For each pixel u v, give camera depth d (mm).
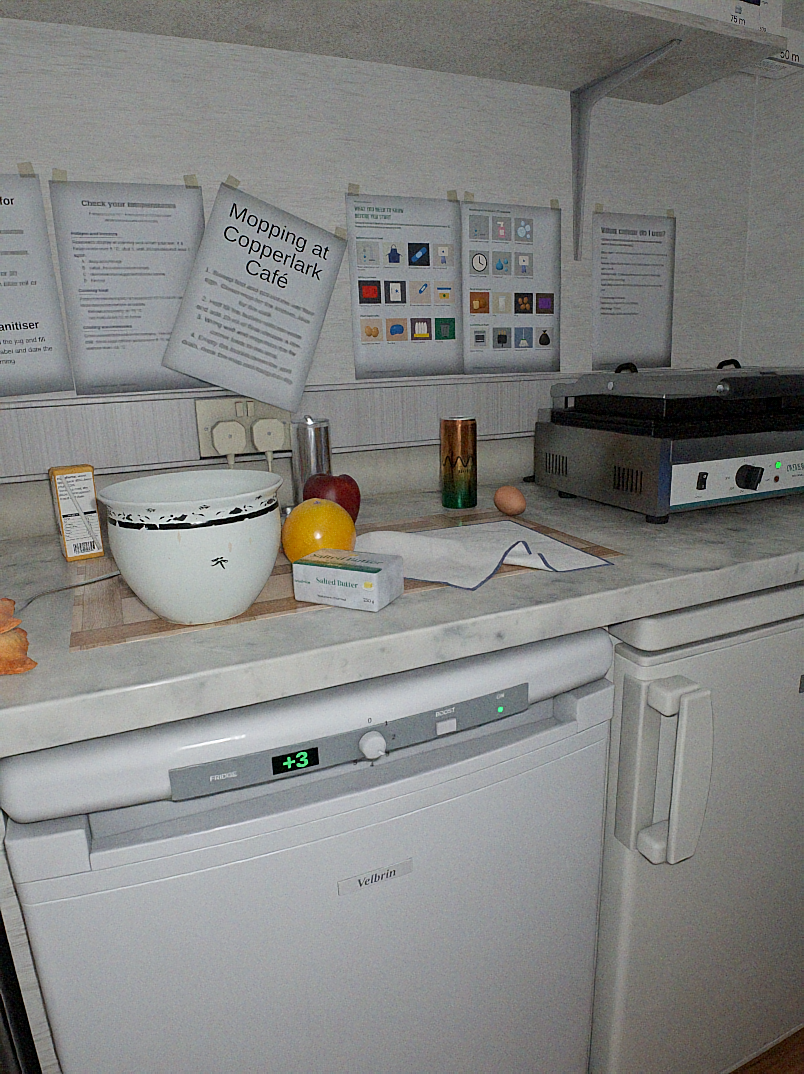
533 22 949
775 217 1380
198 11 885
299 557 756
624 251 1328
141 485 702
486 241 1208
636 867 830
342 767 667
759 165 1396
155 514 587
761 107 1372
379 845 637
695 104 1325
